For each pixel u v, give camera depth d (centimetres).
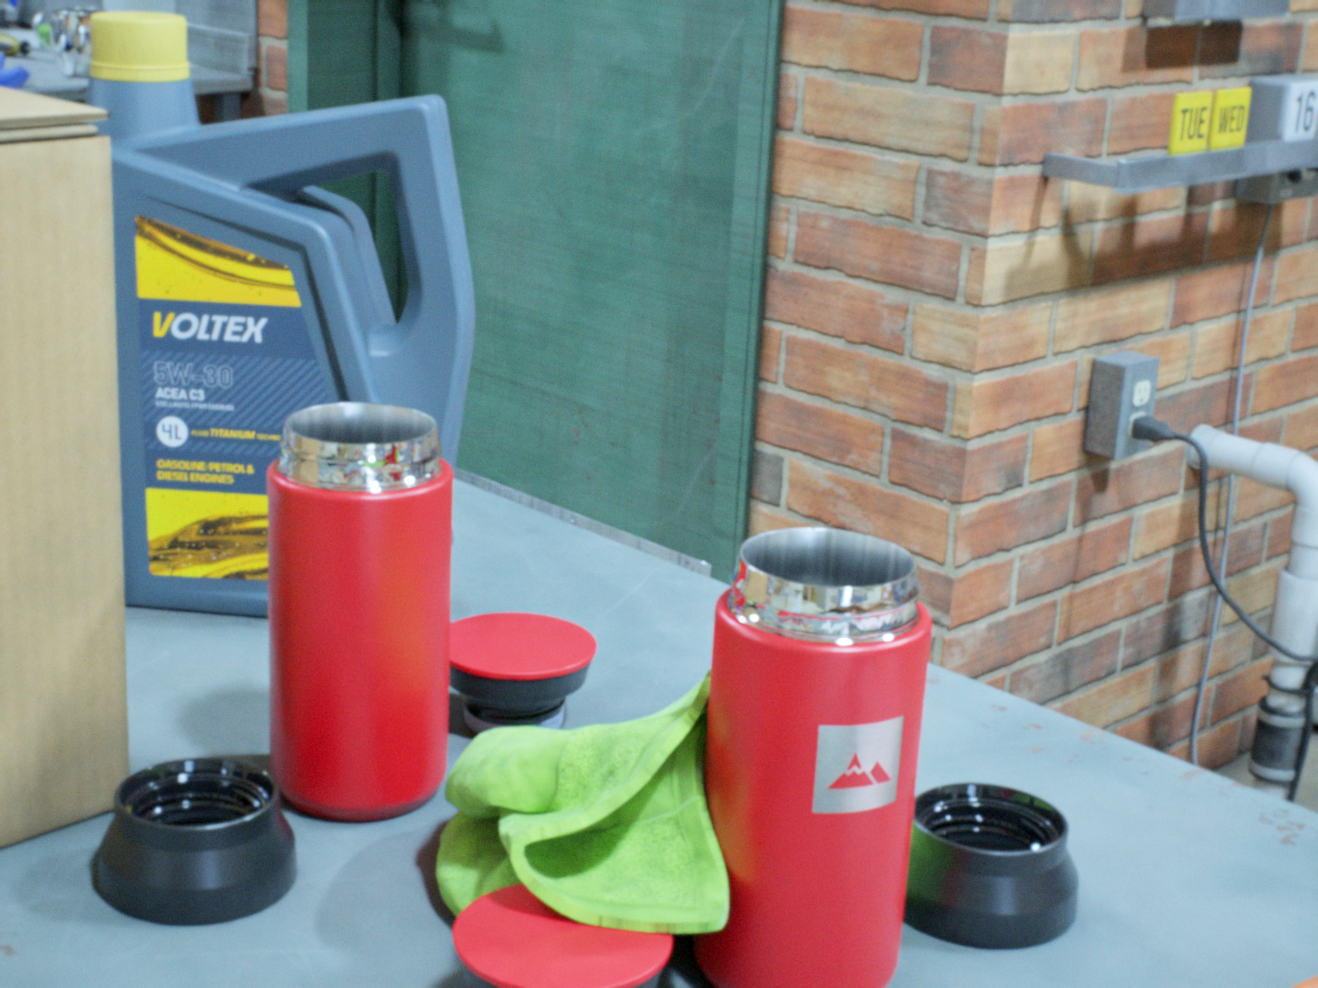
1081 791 89.0
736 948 70.1
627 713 94.5
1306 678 262.2
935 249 228.8
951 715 96.1
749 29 240.7
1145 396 245.4
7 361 74.0
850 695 66.3
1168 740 283.4
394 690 81.0
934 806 80.2
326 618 79.7
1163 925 78.2
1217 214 256.4
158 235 97.7
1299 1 257.4
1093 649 262.3
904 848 70.2
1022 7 217.1
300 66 304.9
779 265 245.9
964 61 221.3
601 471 298.7
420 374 100.1
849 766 67.2
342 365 98.9
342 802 82.0
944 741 93.3
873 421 239.9
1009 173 223.1
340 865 79.4
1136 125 238.3
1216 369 266.3
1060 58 224.3
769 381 250.5
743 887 69.3
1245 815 87.6
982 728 94.9
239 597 102.9
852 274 238.0
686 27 270.5
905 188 230.2
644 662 100.4
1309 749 305.1
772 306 247.9
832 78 234.8
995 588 242.4
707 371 279.5
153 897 74.2
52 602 77.9
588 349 295.8
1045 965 75.0
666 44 273.7
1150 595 269.3
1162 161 221.3
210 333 99.1
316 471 78.6
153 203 97.3
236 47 314.4
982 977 73.9
